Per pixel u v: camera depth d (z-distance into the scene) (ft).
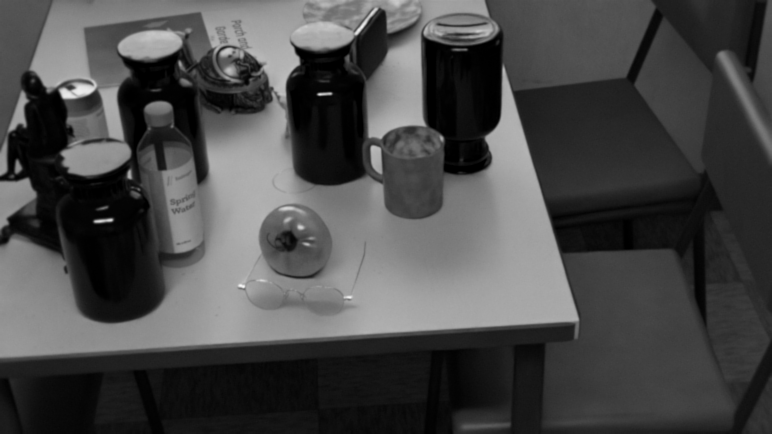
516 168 5.565
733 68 5.688
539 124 7.558
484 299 4.823
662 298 6.187
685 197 7.056
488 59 5.185
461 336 4.694
